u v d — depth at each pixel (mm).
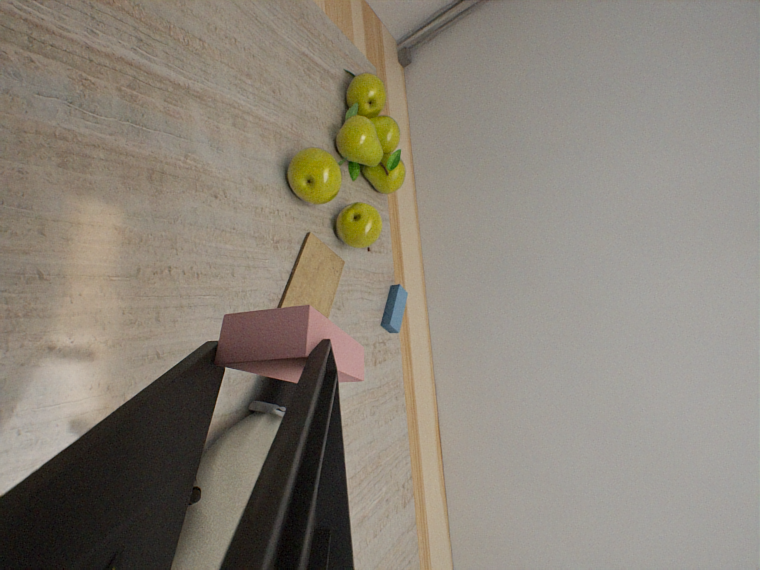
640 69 512
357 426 472
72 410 224
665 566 470
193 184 316
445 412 689
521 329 603
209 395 86
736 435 433
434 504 635
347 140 478
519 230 613
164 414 67
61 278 228
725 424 439
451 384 684
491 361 635
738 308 437
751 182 434
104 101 264
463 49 700
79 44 255
